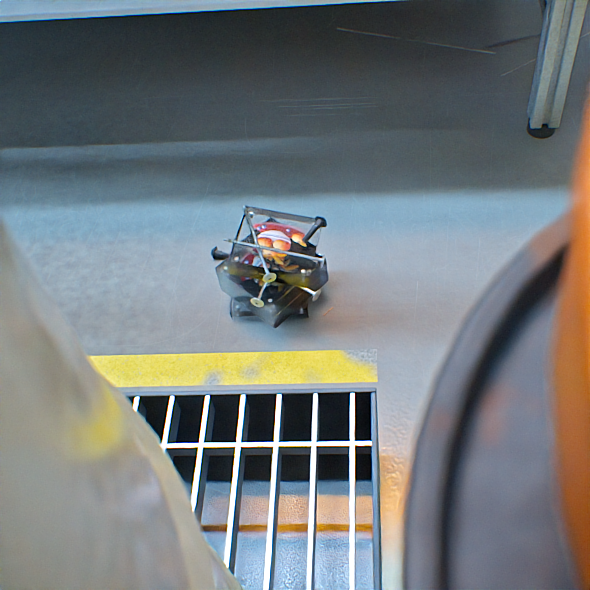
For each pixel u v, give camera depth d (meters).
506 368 0.266
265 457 0.874
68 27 1.477
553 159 1.135
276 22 1.422
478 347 0.253
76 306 1.048
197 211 1.138
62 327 0.262
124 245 1.109
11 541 0.156
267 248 0.921
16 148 1.267
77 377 0.248
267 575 0.653
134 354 0.989
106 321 1.027
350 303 1.007
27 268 0.249
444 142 1.180
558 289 0.284
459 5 1.400
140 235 1.119
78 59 1.408
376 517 0.673
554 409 0.152
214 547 0.816
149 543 0.275
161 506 0.328
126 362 0.982
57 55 1.422
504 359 0.268
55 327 0.246
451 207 1.095
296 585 0.783
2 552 0.151
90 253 1.106
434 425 0.236
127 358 0.985
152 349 0.991
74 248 1.115
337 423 0.810
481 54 1.305
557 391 0.150
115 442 0.271
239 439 0.734
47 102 1.337
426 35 1.353
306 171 1.169
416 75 1.287
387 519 0.825
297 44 1.373
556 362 0.153
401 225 1.083
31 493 0.171
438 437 0.234
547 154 1.143
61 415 0.208
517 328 0.274
